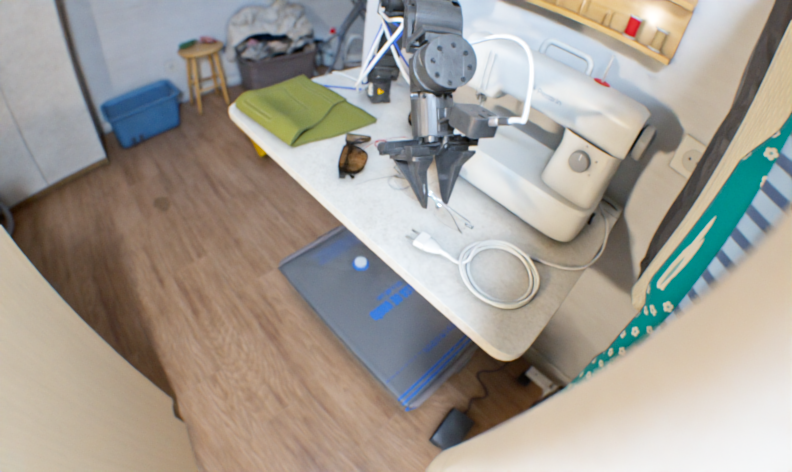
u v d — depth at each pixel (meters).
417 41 0.408
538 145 0.715
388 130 0.830
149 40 1.792
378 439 1.025
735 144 0.313
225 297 1.285
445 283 0.548
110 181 1.617
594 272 0.907
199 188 1.669
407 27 0.404
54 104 1.249
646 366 0.091
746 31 0.397
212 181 1.717
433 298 0.534
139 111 1.736
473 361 1.255
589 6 0.590
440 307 0.532
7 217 1.231
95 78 1.657
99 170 1.666
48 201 1.446
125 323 1.122
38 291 0.411
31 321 0.370
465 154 0.470
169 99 1.850
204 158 1.838
